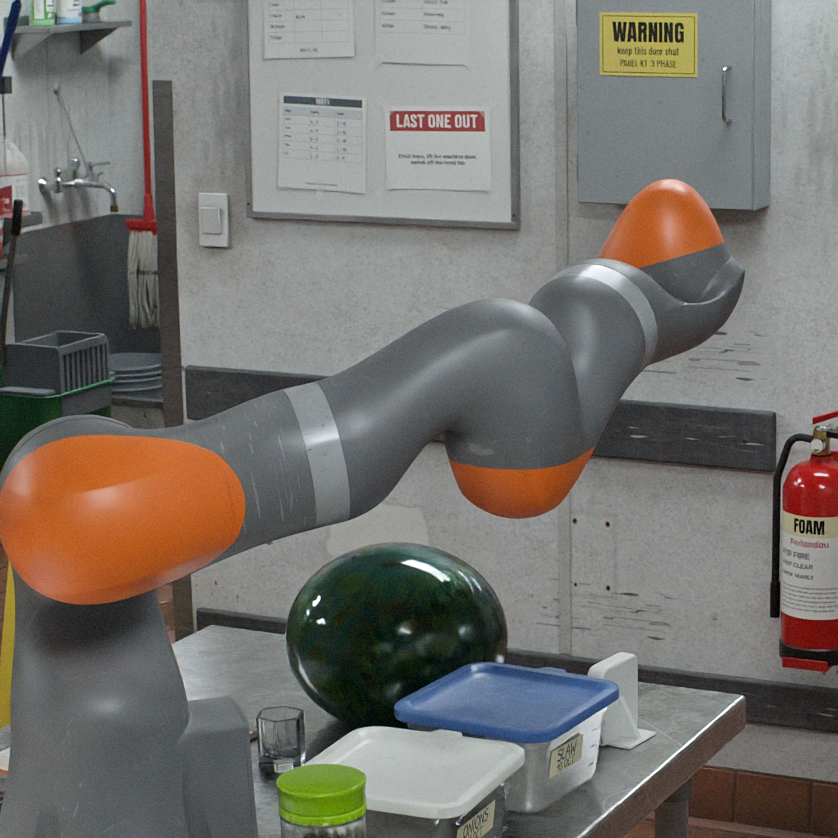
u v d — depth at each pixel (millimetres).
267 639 3003
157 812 2123
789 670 4640
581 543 4760
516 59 4586
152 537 2035
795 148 4420
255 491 2107
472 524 4847
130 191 8438
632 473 4685
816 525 4374
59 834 2099
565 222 4629
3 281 7909
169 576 2078
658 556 4699
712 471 4618
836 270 4438
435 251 4754
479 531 4844
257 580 5081
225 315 4978
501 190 4658
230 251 4942
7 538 2047
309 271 4877
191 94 4903
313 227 4852
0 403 7211
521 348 2187
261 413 2140
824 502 4364
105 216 8440
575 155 4595
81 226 8305
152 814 2119
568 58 4560
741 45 4308
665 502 4670
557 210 4630
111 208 8084
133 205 8444
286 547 5035
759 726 4689
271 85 4811
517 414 2194
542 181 4633
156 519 2035
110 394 7441
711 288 2541
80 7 7928
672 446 4616
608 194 4468
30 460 2057
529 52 4589
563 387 2217
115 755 2101
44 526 2008
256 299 4940
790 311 4490
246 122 4846
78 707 2094
